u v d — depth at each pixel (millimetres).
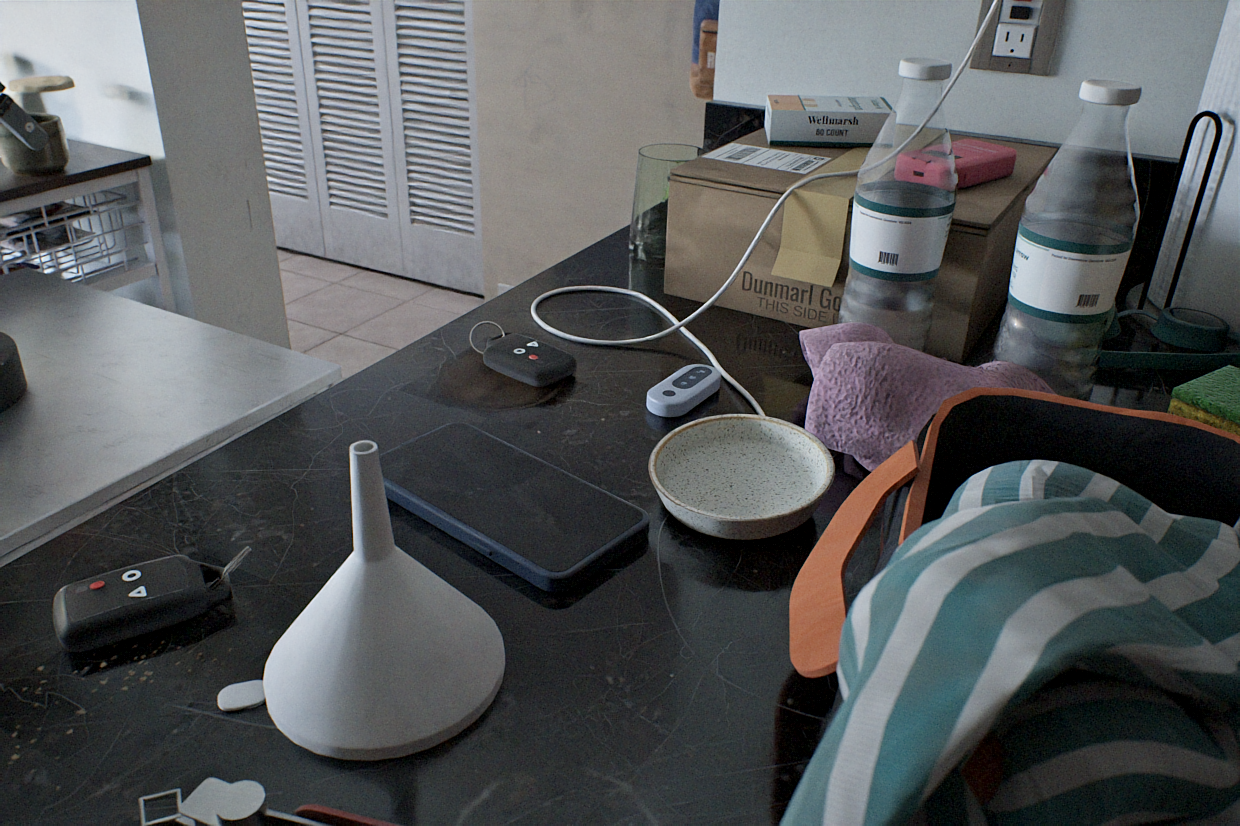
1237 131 702
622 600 472
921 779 221
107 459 905
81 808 360
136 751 384
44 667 423
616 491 556
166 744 387
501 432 612
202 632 445
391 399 646
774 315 780
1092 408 512
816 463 547
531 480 544
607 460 585
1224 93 710
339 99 3201
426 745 388
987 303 749
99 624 428
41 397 1006
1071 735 249
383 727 382
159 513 526
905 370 580
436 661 395
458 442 578
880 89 969
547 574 472
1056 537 291
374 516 383
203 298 1633
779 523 502
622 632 452
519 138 2878
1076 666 257
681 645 445
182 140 1526
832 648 364
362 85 3134
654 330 757
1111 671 249
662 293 825
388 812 362
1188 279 756
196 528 514
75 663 425
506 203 2993
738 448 575
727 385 677
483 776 378
